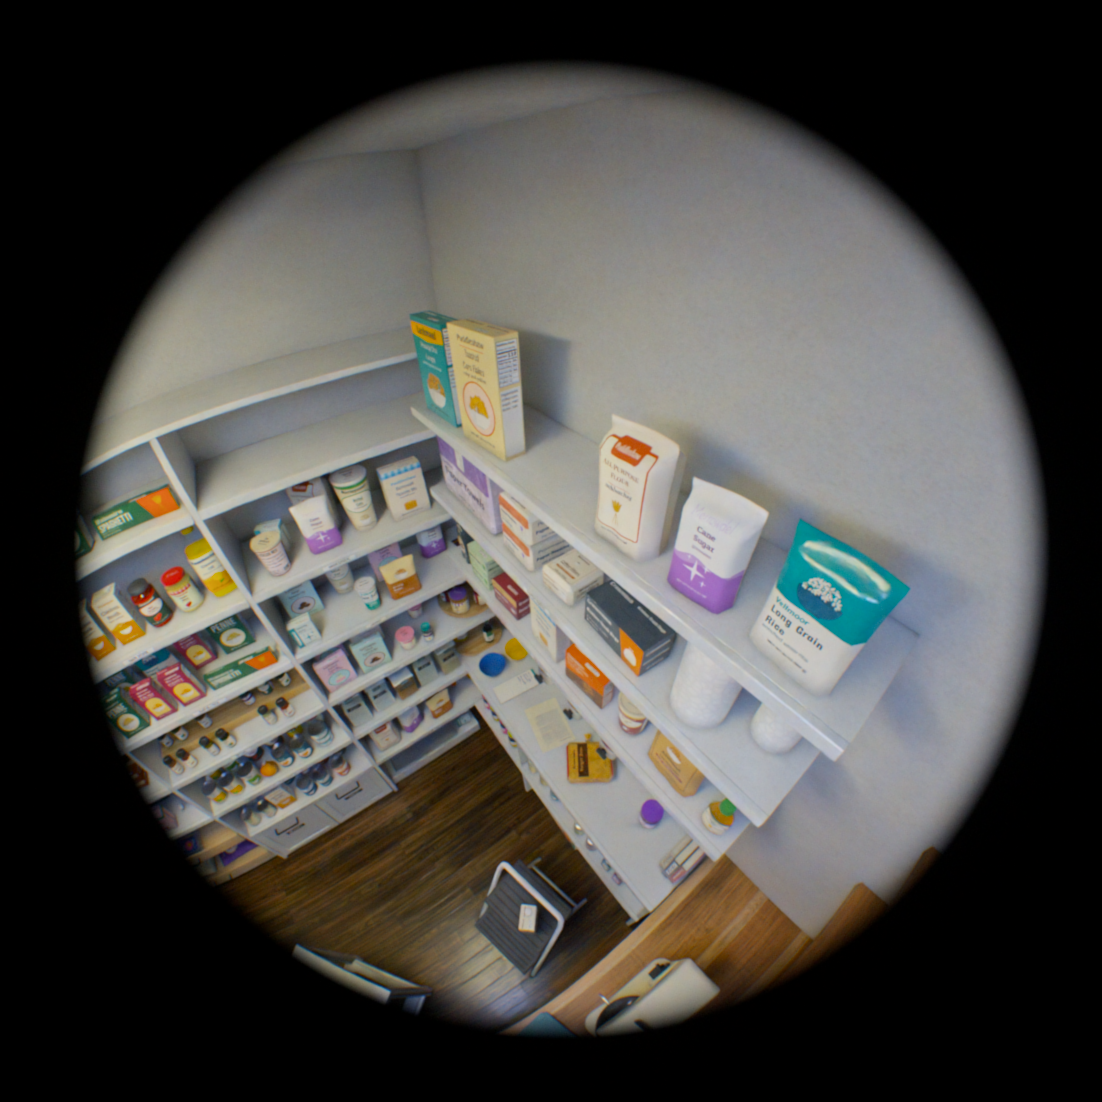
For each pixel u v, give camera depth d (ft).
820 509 2.360
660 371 2.874
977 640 1.872
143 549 4.321
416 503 5.415
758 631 2.063
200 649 4.902
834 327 1.892
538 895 5.237
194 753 5.183
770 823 3.978
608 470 2.406
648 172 2.254
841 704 1.855
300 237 3.834
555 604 3.716
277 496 5.115
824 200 1.644
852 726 1.770
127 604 3.773
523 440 3.527
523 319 3.851
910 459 1.861
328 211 3.854
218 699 4.694
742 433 2.572
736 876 4.805
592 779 5.776
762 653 2.084
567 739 6.402
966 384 1.532
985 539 1.698
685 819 3.317
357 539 5.116
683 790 3.403
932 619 2.048
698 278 2.346
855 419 2.001
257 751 6.176
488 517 4.295
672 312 2.592
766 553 2.646
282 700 5.542
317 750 6.440
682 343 2.637
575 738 6.413
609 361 3.218
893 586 1.465
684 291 2.457
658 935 4.364
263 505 5.054
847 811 3.056
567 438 3.827
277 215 3.578
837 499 2.252
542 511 3.003
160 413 3.325
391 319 4.884
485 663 7.332
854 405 1.977
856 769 2.842
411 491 5.279
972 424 1.576
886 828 2.771
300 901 6.617
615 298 2.901
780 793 2.505
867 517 2.151
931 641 2.091
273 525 4.715
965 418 1.592
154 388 3.665
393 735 7.475
